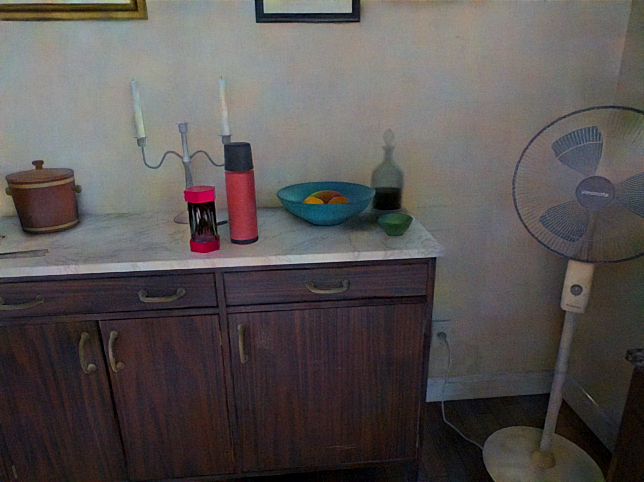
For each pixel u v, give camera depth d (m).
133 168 1.535
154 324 1.211
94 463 1.341
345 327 1.264
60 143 1.488
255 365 1.279
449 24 1.472
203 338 1.237
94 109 1.464
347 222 1.419
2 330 1.179
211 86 1.471
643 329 1.510
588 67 1.556
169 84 1.459
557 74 1.554
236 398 1.310
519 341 1.901
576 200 1.260
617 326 1.630
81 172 1.524
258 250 1.199
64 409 1.272
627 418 1.005
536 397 1.962
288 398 1.325
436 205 1.672
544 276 1.809
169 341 1.231
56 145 1.489
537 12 1.484
